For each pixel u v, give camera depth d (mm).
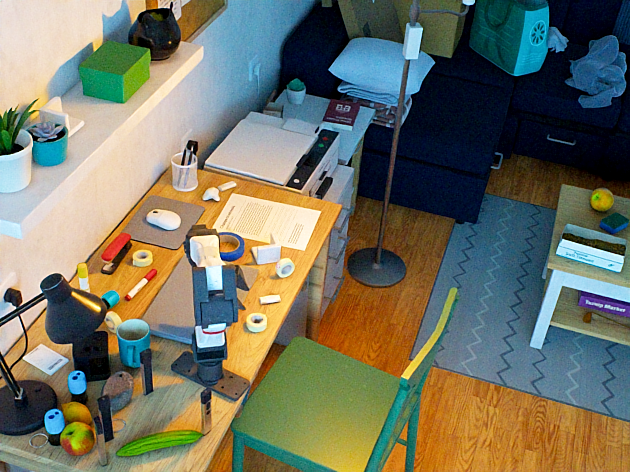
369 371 2598
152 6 2437
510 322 3481
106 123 2040
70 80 2152
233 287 1821
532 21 4095
